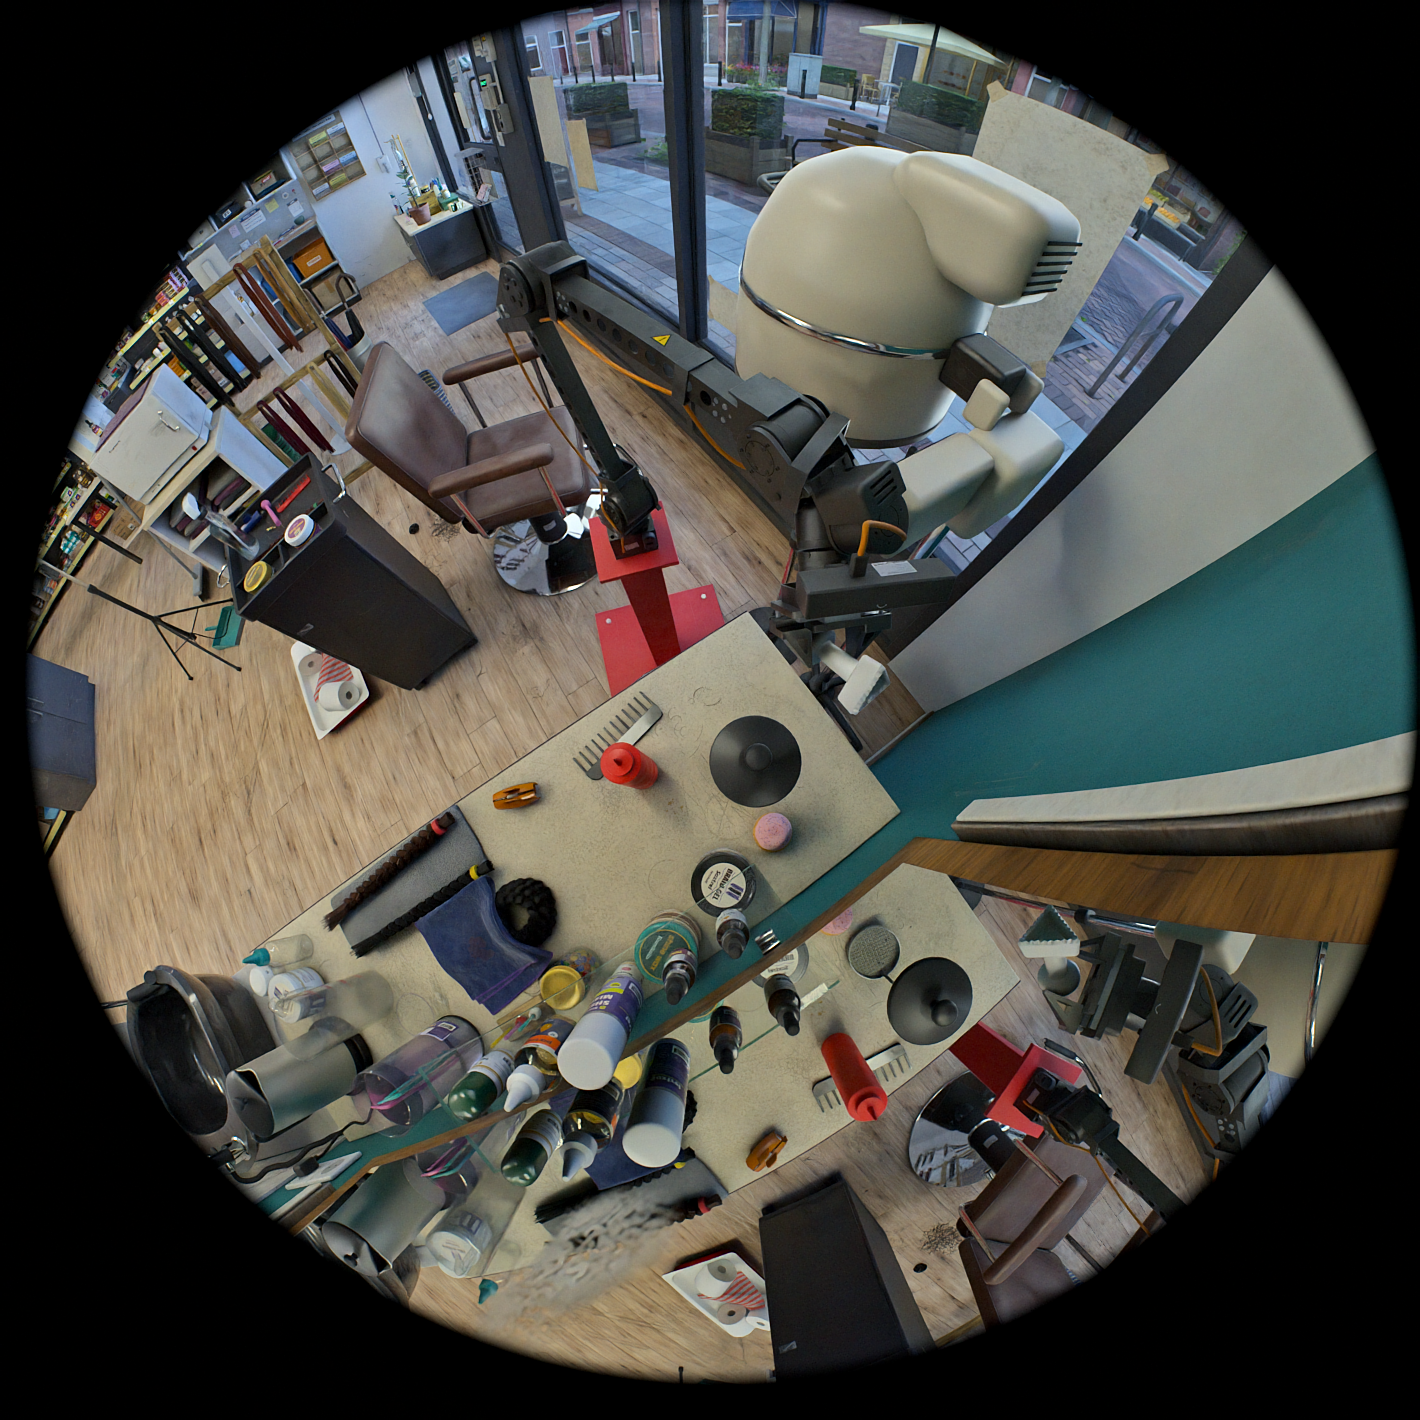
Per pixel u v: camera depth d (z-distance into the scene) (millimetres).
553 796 681
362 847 1380
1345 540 182
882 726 1530
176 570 1781
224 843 1344
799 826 671
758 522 1771
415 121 1630
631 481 704
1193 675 308
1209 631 337
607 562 885
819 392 461
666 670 743
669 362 356
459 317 2319
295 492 900
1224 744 206
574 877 646
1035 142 305
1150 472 492
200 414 963
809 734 713
